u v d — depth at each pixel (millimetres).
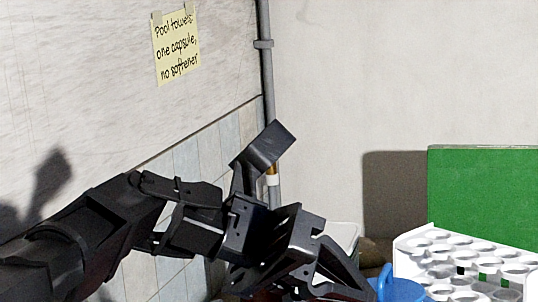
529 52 1778
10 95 1014
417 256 1473
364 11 1786
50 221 605
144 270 1343
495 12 1759
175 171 1436
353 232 1642
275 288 762
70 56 1134
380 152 1881
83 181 1178
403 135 1863
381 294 1112
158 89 1384
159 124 1392
